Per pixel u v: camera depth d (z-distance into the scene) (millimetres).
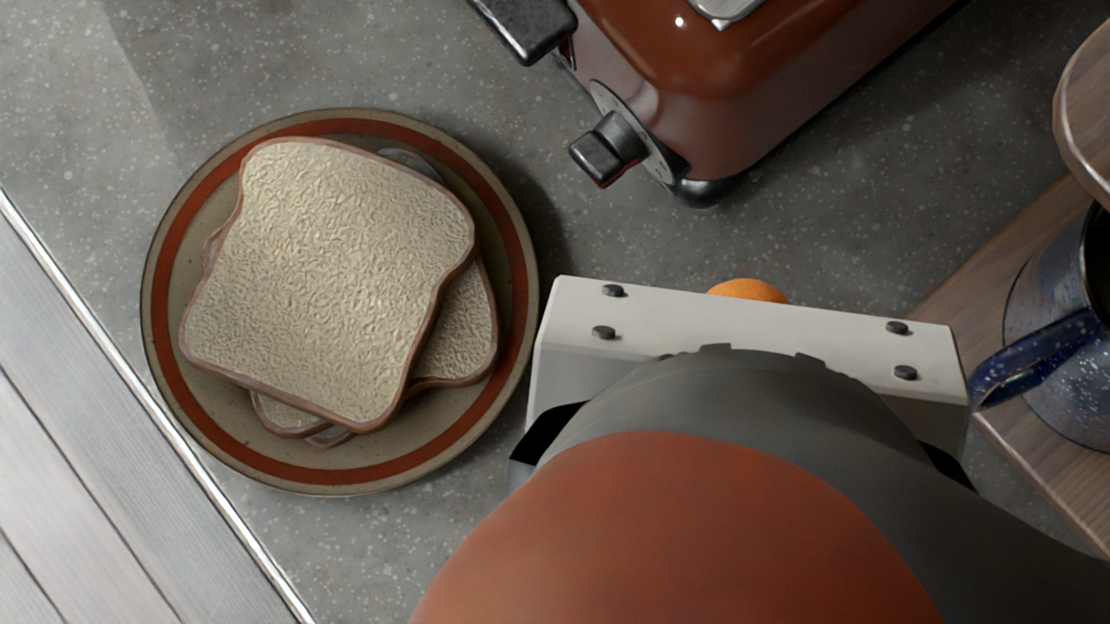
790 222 913
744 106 779
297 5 949
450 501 893
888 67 903
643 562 331
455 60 939
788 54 761
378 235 873
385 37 943
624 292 553
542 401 515
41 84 947
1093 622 349
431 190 874
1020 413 872
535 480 392
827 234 911
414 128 912
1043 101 920
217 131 937
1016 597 343
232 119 938
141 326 897
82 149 939
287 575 889
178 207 909
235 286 871
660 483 356
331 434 881
